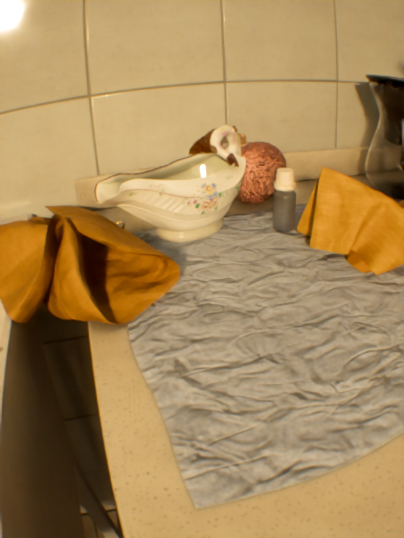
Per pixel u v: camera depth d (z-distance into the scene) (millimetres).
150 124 606
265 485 217
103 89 561
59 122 563
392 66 666
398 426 244
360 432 245
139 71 564
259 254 463
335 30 609
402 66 671
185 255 469
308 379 293
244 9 558
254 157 548
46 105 546
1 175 570
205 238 504
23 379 362
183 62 575
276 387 289
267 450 240
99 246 497
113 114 583
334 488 211
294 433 250
